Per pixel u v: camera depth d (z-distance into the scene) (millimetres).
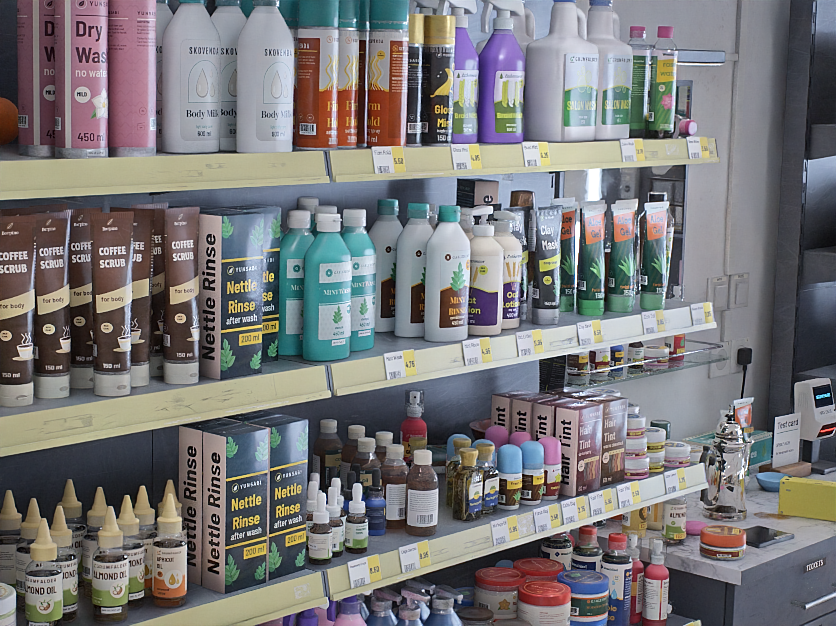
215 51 2340
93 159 2117
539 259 2874
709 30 3965
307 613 2606
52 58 2173
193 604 2341
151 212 2258
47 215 2170
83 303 2242
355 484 2592
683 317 3112
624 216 3057
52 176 2070
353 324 2577
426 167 2563
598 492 2981
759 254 4244
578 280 3109
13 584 2313
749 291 4229
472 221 2886
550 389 3339
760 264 4253
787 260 4191
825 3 4122
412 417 2991
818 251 4156
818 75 4137
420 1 2779
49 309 2171
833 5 4151
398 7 2532
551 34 2916
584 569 3141
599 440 3010
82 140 2136
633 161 2944
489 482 2819
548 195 3410
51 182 2068
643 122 3131
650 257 3089
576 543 3379
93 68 2129
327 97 2462
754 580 3293
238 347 2356
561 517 2904
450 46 2660
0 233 2111
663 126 3086
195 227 2312
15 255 2123
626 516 3455
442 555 2681
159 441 2739
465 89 2760
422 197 3135
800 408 4059
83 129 2134
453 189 3196
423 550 2647
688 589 3343
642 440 3100
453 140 2755
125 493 2700
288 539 2476
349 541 2593
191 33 2306
